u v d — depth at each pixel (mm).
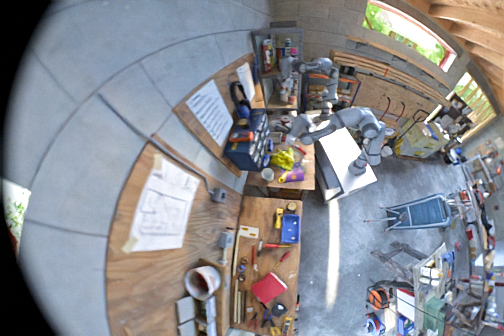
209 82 373
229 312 394
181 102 268
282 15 856
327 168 1669
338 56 1115
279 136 1169
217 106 470
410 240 1228
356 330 589
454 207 1266
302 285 1071
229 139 598
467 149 1886
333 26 938
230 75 509
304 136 672
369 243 1313
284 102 1361
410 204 1010
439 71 848
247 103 664
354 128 1981
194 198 373
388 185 1767
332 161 1129
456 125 1374
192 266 286
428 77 1065
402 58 877
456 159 1855
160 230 200
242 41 519
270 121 1235
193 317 159
